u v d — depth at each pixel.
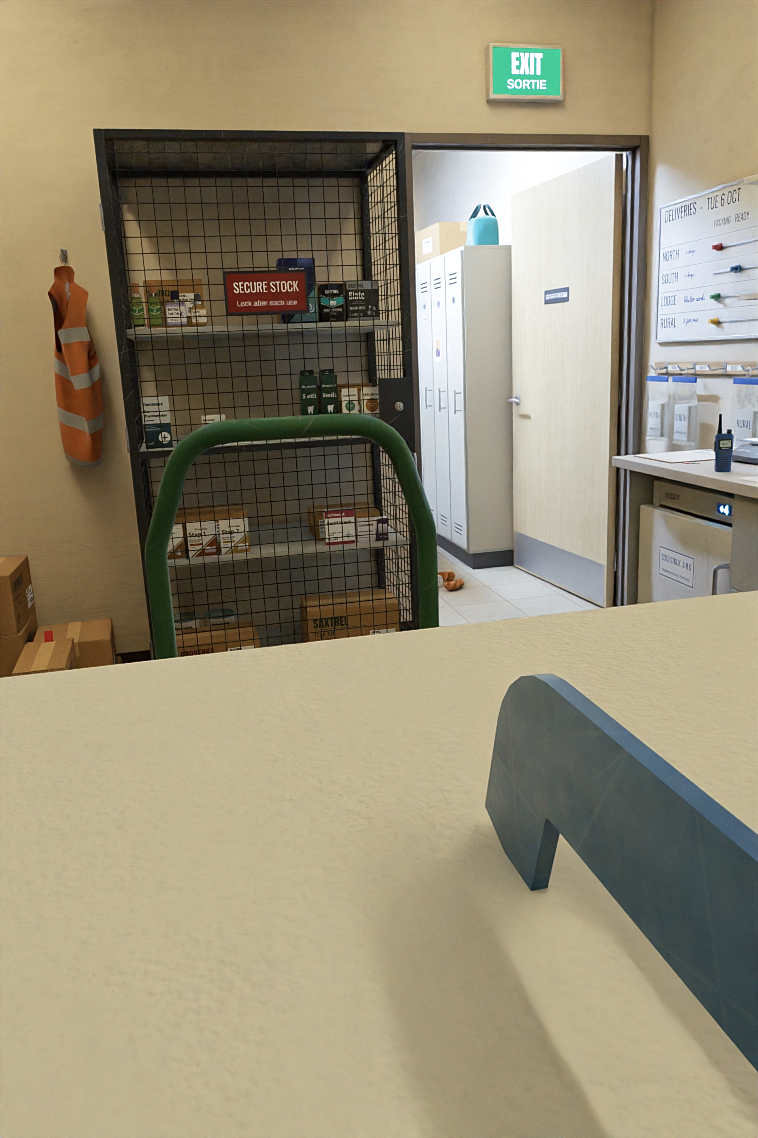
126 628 3.633
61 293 3.196
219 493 3.594
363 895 0.143
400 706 0.219
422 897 0.141
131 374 3.227
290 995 0.121
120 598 3.599
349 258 3.500
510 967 0.124
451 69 3.425
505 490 5.123
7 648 3.092
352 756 0.192
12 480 3.398
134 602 3.616
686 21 3.346
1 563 3.242
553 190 4.279
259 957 0.129
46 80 3.118
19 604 3.155
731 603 0.292
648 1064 0.107
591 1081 0.105
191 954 0.130
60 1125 0.102
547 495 4.697
